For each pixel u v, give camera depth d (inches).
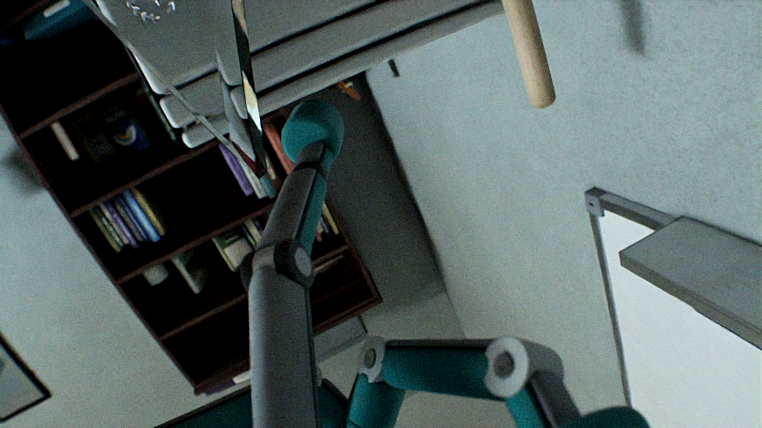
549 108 23.03
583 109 20.31
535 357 3.56
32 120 53.64
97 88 59.57
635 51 15.57
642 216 18.81
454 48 30.83
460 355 4.05
